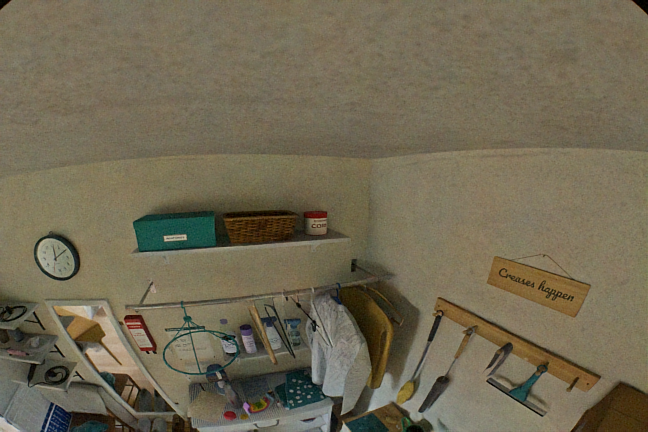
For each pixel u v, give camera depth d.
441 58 0.155
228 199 0.961
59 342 0.733
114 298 0.851
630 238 0.256
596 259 0.335
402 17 0.101
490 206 0.616
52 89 0.121
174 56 0.144
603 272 0.315
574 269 0.387
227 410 0.909
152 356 0.976
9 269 0.572
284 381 1.203
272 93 0.276
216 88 0.240
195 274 0.983
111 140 0.418
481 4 0.066
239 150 0.824
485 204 0.631
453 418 0.654
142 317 0.922
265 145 0.736
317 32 0.131
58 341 0.730
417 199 0.902
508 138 0.417
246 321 1.134
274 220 0.852
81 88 0.147
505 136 0.406
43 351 0.567
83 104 0.189
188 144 0.618
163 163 0.820
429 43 0.133
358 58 0.176
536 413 0.330
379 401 1.195
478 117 0.317
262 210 1.027
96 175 0.716
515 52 0.111
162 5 0.068
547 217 0.455
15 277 0.593
